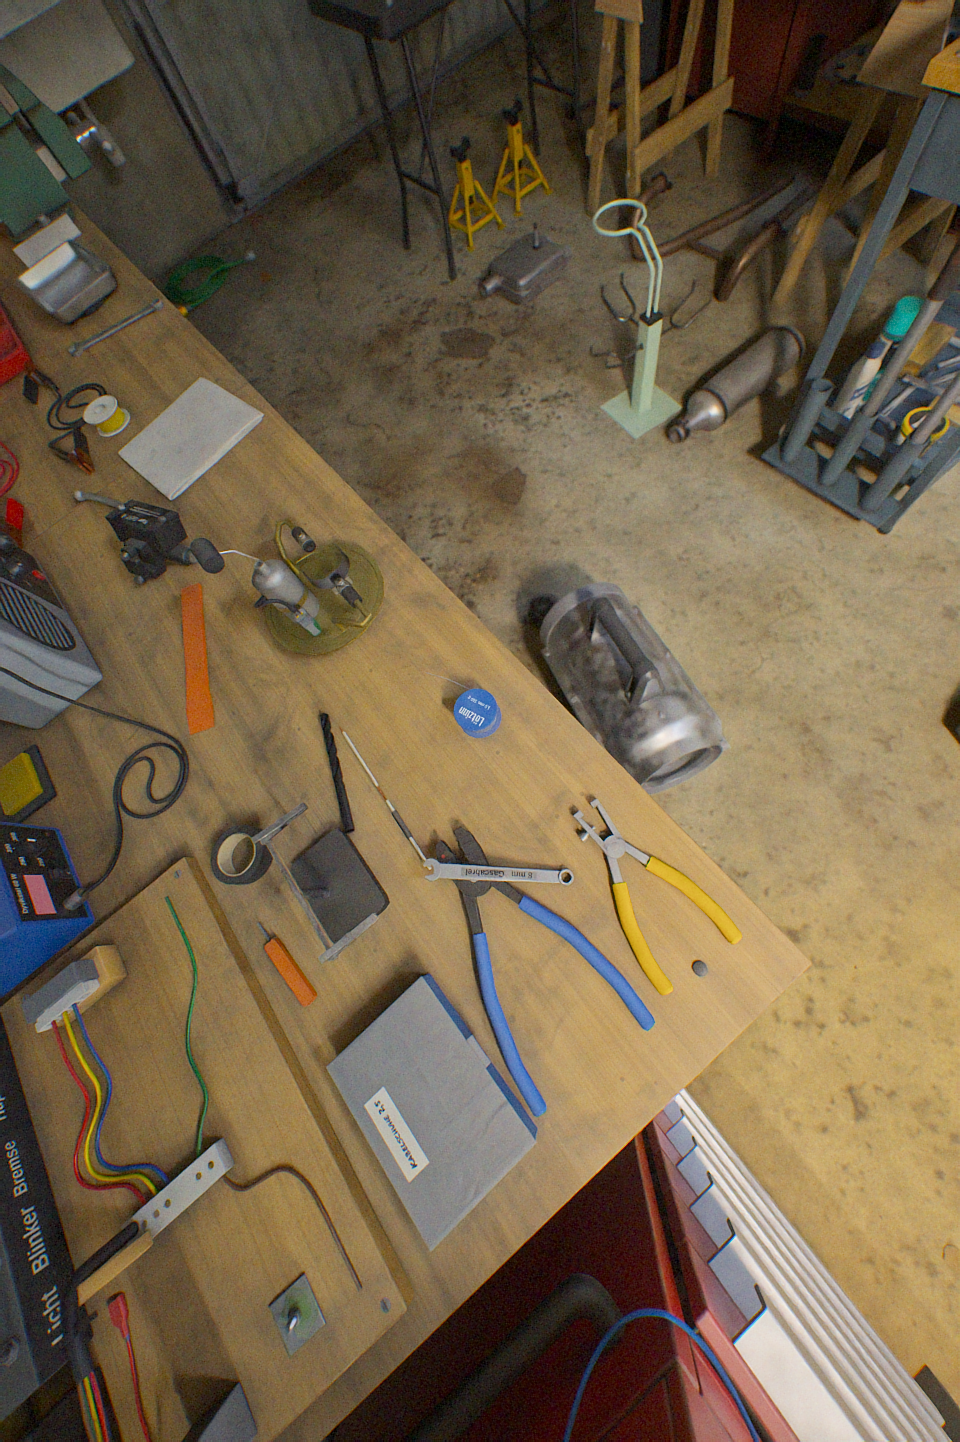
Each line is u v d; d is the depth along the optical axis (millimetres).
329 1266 365
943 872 1148
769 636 1403
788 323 1765
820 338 1718
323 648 543
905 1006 1080
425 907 454
